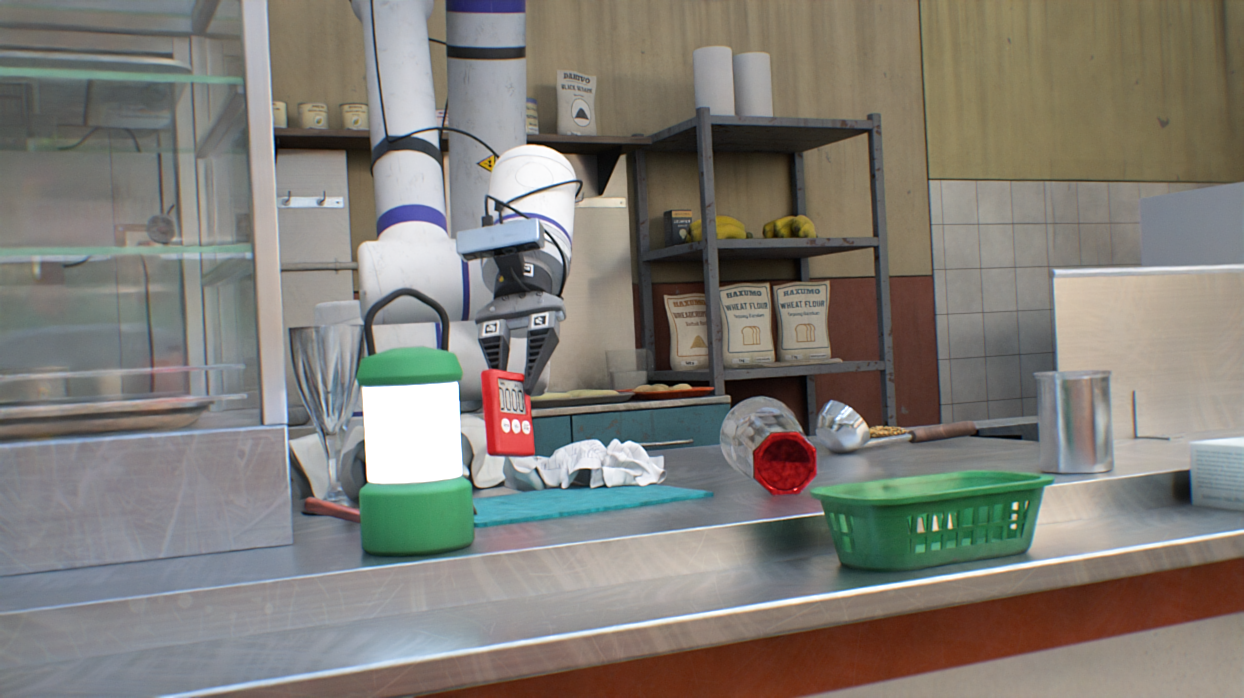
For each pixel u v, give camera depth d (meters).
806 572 0.986
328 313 1.884
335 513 1.105
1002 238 4.289
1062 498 1.178
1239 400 1.675
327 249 3.323
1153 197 3.414
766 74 3.598
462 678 0.786
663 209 3.748
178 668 0.776
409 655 0.779
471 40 1.798
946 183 4.195
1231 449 1.186
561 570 0.965
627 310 3.685
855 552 0.981
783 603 0.886
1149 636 1.260
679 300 3.652
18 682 0.762
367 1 1.687
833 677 1.101
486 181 1.855
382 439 0.953
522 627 0.842
